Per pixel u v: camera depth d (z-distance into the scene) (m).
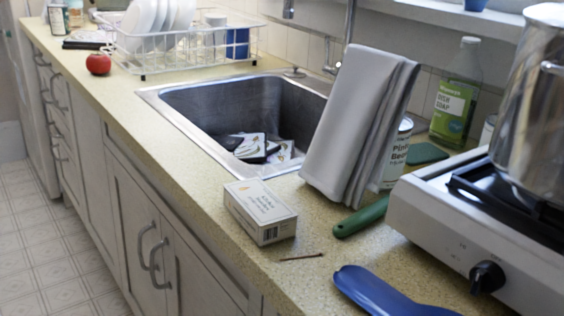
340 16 1.201
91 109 1.343
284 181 0.772
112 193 1.333
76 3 1.672
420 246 0.581
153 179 1.009
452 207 0.542
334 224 0.667
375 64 0.675
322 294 0.539
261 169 0.800
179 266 0.998
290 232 0.628
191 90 1.187
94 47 1.436
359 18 1.148
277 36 1.464
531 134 0.498
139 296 1.386
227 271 0.782
